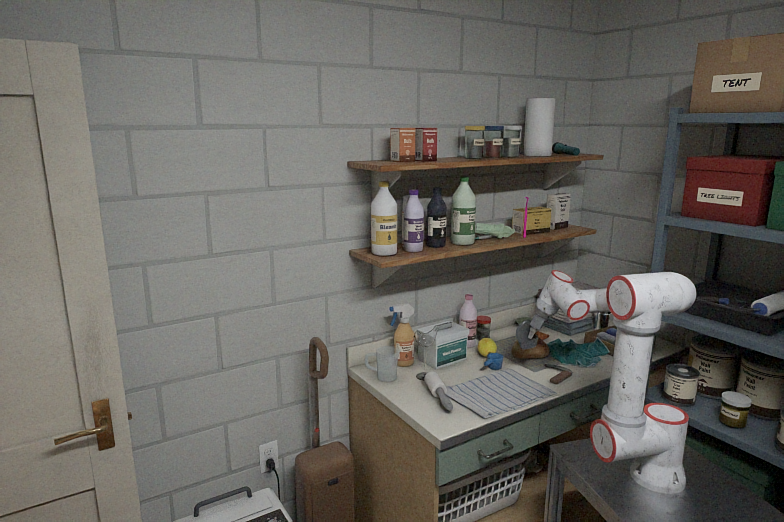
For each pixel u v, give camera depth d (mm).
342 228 1973
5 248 1314
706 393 2024
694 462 1682
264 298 1870
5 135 1268
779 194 1613
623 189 2444
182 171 1643
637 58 2306
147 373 1715
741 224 1713
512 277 2494
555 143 2362
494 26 2143
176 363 1757
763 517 1448
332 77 1832
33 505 1456
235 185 1737
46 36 1401
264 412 1965
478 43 2120
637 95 2328
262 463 1996
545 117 2153
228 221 1749
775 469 1784
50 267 1372
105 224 1563
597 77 2482
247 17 1649
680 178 2218
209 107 1645
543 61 2316
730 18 1983
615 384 1479
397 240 2112
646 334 1402
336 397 2117
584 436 2243
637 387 1450
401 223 2107
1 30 1351
